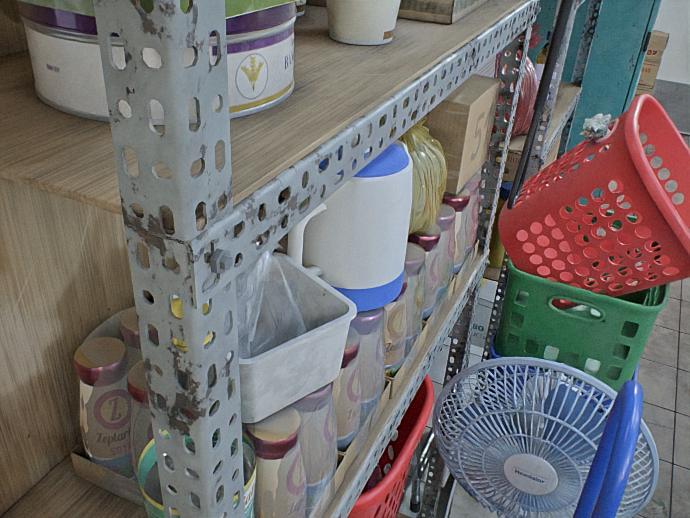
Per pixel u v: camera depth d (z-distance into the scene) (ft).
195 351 1.126
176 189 0.966
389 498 3.299
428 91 1.917
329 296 2.005
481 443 3.937
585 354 4.226
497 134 3.587
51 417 2.300
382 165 2.142
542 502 3.848
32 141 1.259
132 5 0.849
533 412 3.378
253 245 1.186
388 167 2.143
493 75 4.719
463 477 4.073
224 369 1.231
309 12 2.422
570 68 7.225
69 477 2.343
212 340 1.167
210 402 1.216
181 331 1.113
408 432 3.841
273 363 1.777
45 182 1.113
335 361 1.982
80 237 2.192
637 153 3.555
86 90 1.345
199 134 0.959
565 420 3.324
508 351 4.491
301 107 1.511
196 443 1.249
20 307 2.036
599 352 4.174
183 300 1.074
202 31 0.901
